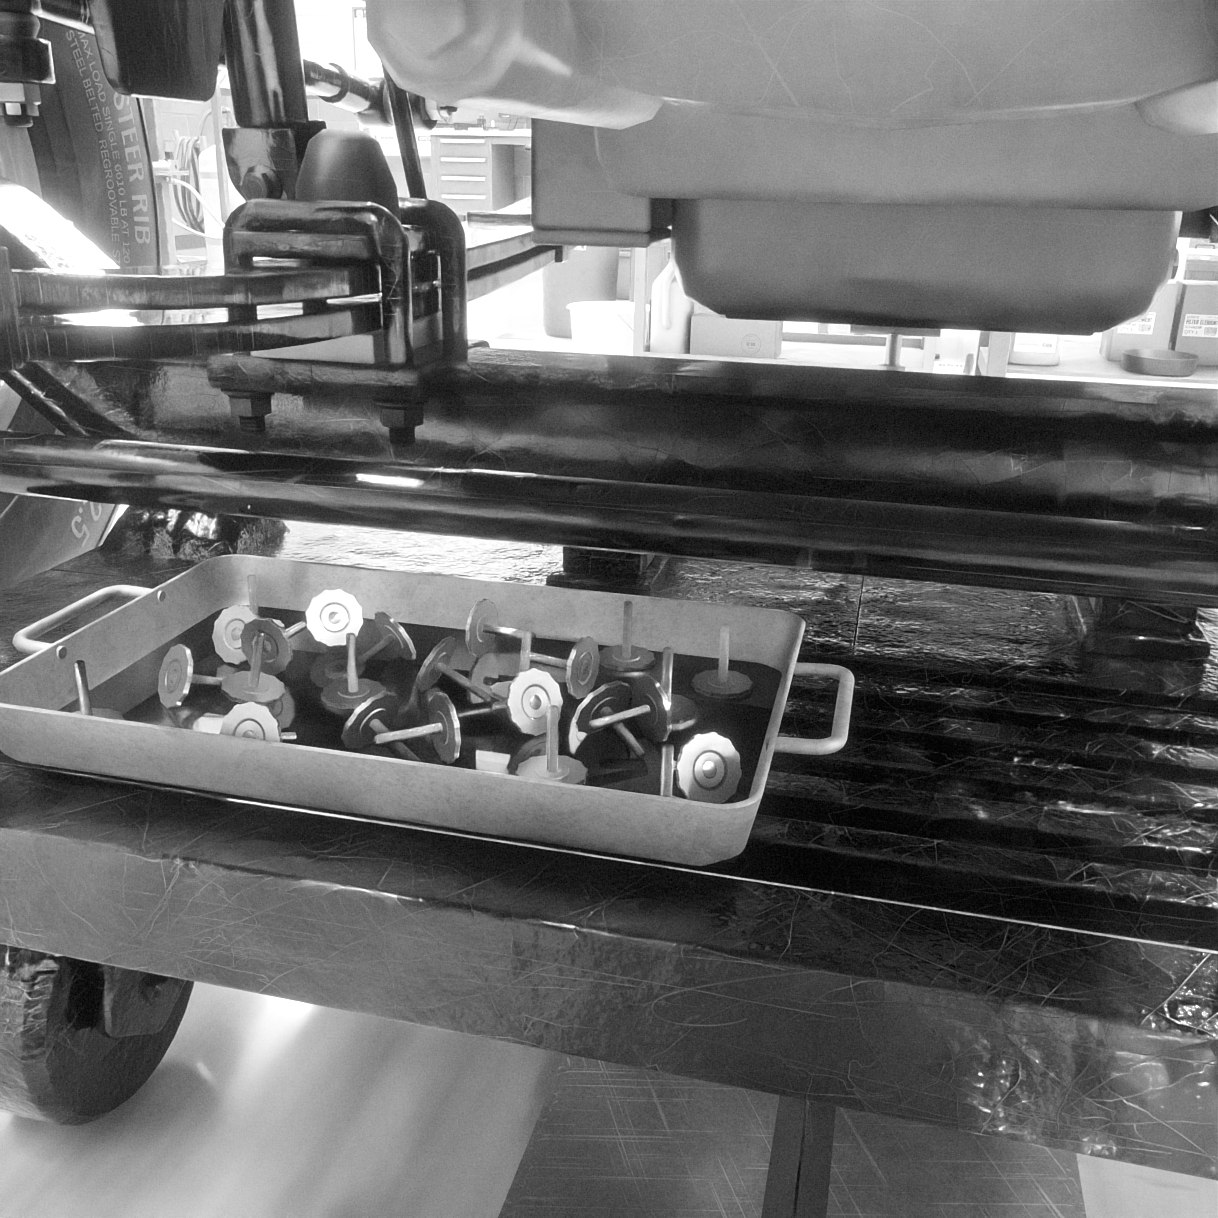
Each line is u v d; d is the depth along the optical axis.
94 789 0.629
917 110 0.239
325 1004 0.576
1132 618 0.797
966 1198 0.843
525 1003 0.545
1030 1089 0.494
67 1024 0.823
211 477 0.741
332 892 0.551
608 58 0.243
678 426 0.889
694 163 0.745
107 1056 0.871
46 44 0.942
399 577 0.819
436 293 0.962
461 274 0.953
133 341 0.588
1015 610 0.879
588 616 0.791
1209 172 0.678
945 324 0.979
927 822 0.606
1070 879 0.549
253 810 0.612
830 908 0.541
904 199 0.737
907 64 0.226
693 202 0.964
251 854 0.574
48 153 1.287
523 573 0.938
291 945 0.569
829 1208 0.833
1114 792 0.627
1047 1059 0.487
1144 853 0.583
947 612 0.872
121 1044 0.887
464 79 0.215
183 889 0.574
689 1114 0.913
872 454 0.861
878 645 0.809
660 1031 0.531
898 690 0.745
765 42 0.228
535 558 0.974
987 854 0.567
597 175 0.926
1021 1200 0.843
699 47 0.233
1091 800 0.631
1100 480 0.828
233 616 0.751
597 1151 0.877
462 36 0.207
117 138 1.373
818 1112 0.915
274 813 0.610
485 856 0.576
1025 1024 0.485
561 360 0.897
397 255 0.838
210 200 5.245
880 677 0.790
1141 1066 0.478
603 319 3.702
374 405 0.945
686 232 0.975
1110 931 0.549
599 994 0.533
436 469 0.718
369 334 0.855
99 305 0.561
